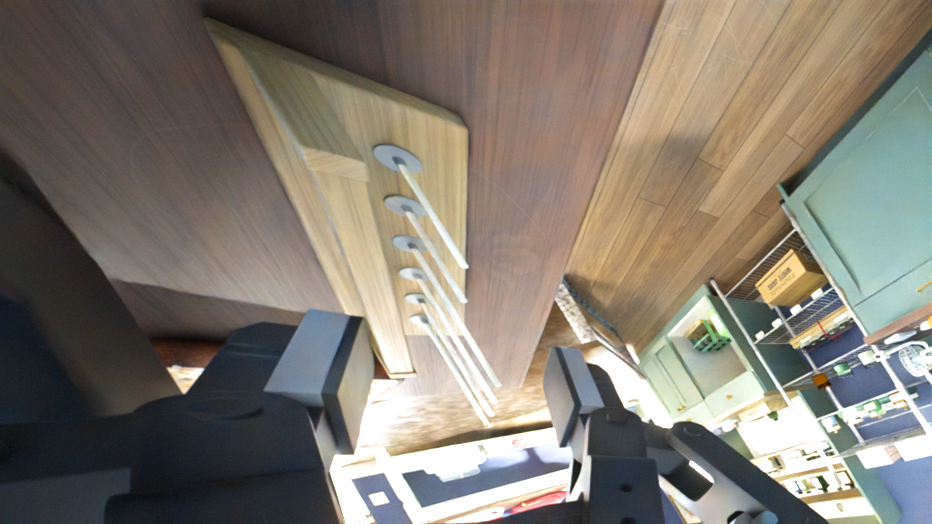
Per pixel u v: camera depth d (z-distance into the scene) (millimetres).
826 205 1139
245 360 55
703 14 693
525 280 264
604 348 1275
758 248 1587
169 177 137
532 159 179
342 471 2430
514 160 176
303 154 108
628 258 1339
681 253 1424
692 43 734
